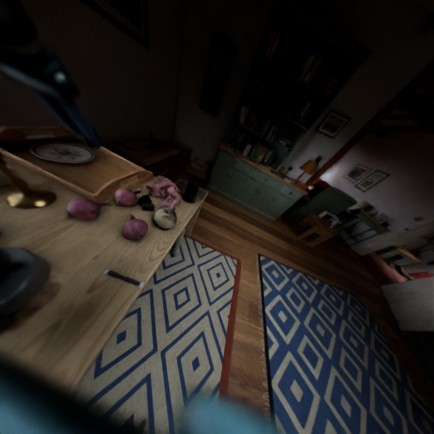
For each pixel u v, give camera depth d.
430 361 1.545
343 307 1.571
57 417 0.060
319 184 4.417
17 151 0.433
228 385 0.742
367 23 1.087
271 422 0.056
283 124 1.679
